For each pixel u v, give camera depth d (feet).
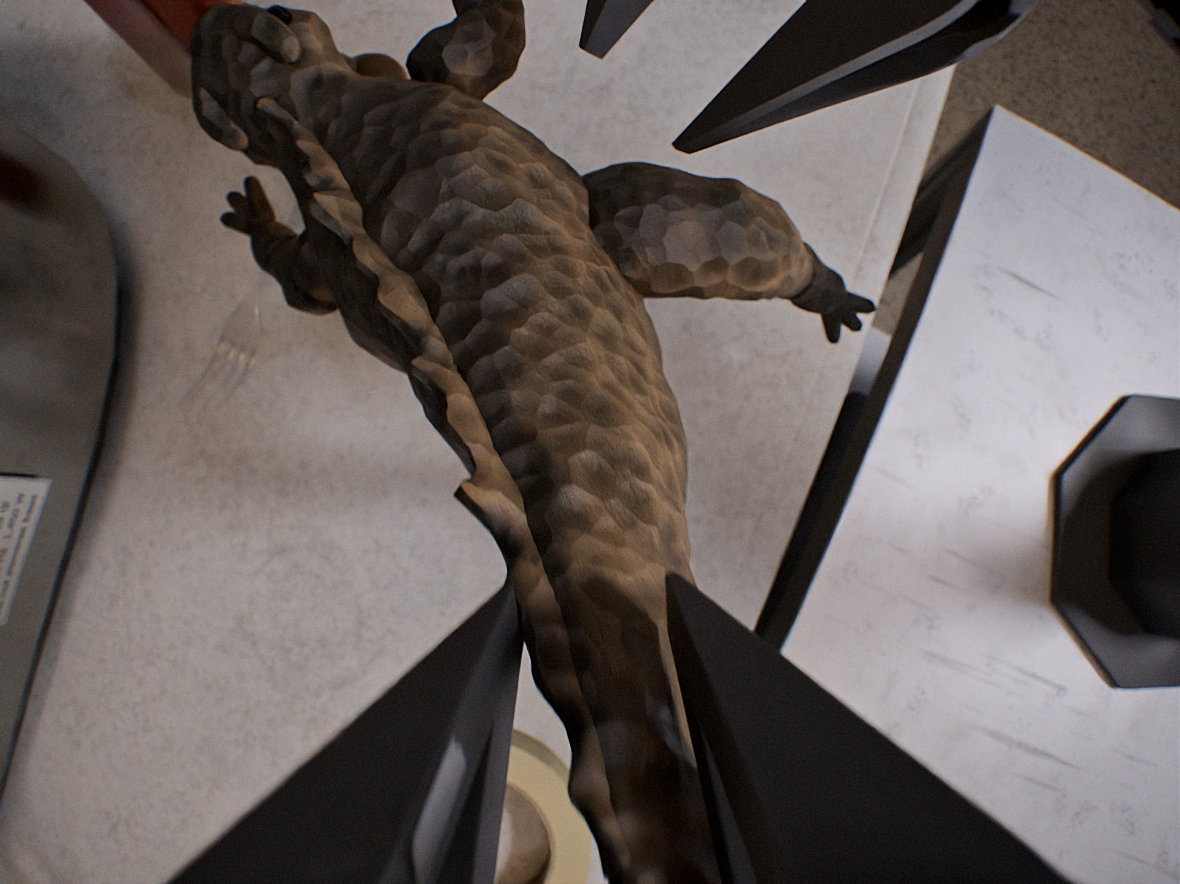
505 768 0.283
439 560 1.187
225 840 0.176
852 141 1.238
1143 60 3.781
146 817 1.154
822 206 1.229
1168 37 0.374
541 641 0.305
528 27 1.265
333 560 1.189
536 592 0.323
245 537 1.194
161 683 1.174
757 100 0.431
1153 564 1.271
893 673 1.436
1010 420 1.476
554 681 0.293
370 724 0.225
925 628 1.443
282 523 1.195
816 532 1.591
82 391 1.029
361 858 0.171
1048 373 1.484
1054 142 1.529
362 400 1.211
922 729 1.425
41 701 1.173
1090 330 1.491
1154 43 3.791
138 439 1.211
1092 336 1.489
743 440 1.197
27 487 0.927
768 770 0.190
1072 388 1.480
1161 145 3.731
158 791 1.158
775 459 1.193
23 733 1.168
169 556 1.193
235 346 1.222
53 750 1.165
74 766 1.162
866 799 0.174
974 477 1.468
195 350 1.223
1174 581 1.219
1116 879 1.383
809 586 1.458
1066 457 1.468
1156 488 1.314
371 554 1.189
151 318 1.230
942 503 1.464
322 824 0.182
